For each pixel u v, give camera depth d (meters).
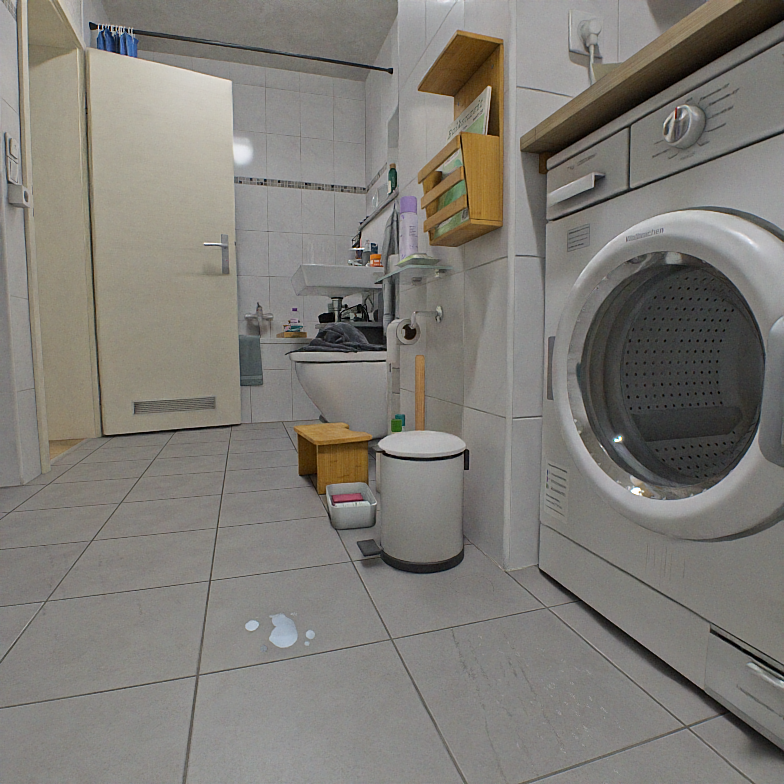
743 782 0.507
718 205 0.591
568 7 0.951
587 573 0.856
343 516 1.249
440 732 0.592
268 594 0.931
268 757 0.554
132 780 0.519
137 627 0.816
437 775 0.530
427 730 0.595
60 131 2.336
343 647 0.766
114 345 2.498
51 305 2.395
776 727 0.531
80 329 2.444
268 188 3.525
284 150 3.535
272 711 0.628
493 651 0.753
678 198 0.646
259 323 3.506
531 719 0.611
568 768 0.536
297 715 0.621
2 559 1.069
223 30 3.013
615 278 0.725
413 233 1.360
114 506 1.438
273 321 3.621
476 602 0.899
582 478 0.860
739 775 0.516
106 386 2.494
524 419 1.003
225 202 2.724
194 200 2.639
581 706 0.631
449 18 1.185
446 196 1.111
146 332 2.571
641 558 0.731
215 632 0.805
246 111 3.431
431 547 1.012
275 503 1.470
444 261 1.274
